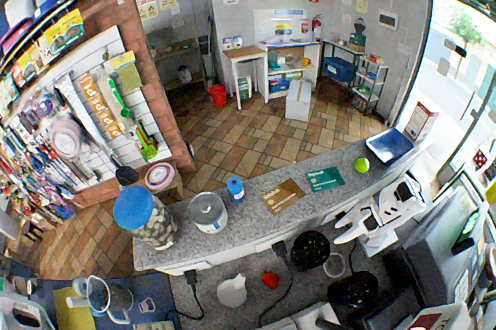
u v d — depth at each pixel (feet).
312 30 7.324
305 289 1.270
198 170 6.207
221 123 7.835
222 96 8.289
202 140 7.216
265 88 7.917
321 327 0.747
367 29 5.662
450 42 2.304
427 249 0.773
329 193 1.195
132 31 2.568
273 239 1.335
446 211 0.878
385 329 0.607
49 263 3.590
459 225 0.742
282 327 0.830
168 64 9.719
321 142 6.571
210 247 1.031
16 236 3.886
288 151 6.411
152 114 4.181
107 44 2.447
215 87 8.641
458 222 0.763
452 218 0.810
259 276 1.398
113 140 4.055
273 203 1.192
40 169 3.027
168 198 5.545
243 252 1.414
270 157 6.301
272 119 7.707
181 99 9.854
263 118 7.803
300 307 1.168
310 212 1.122
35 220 3.971
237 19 6.443
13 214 4.980
